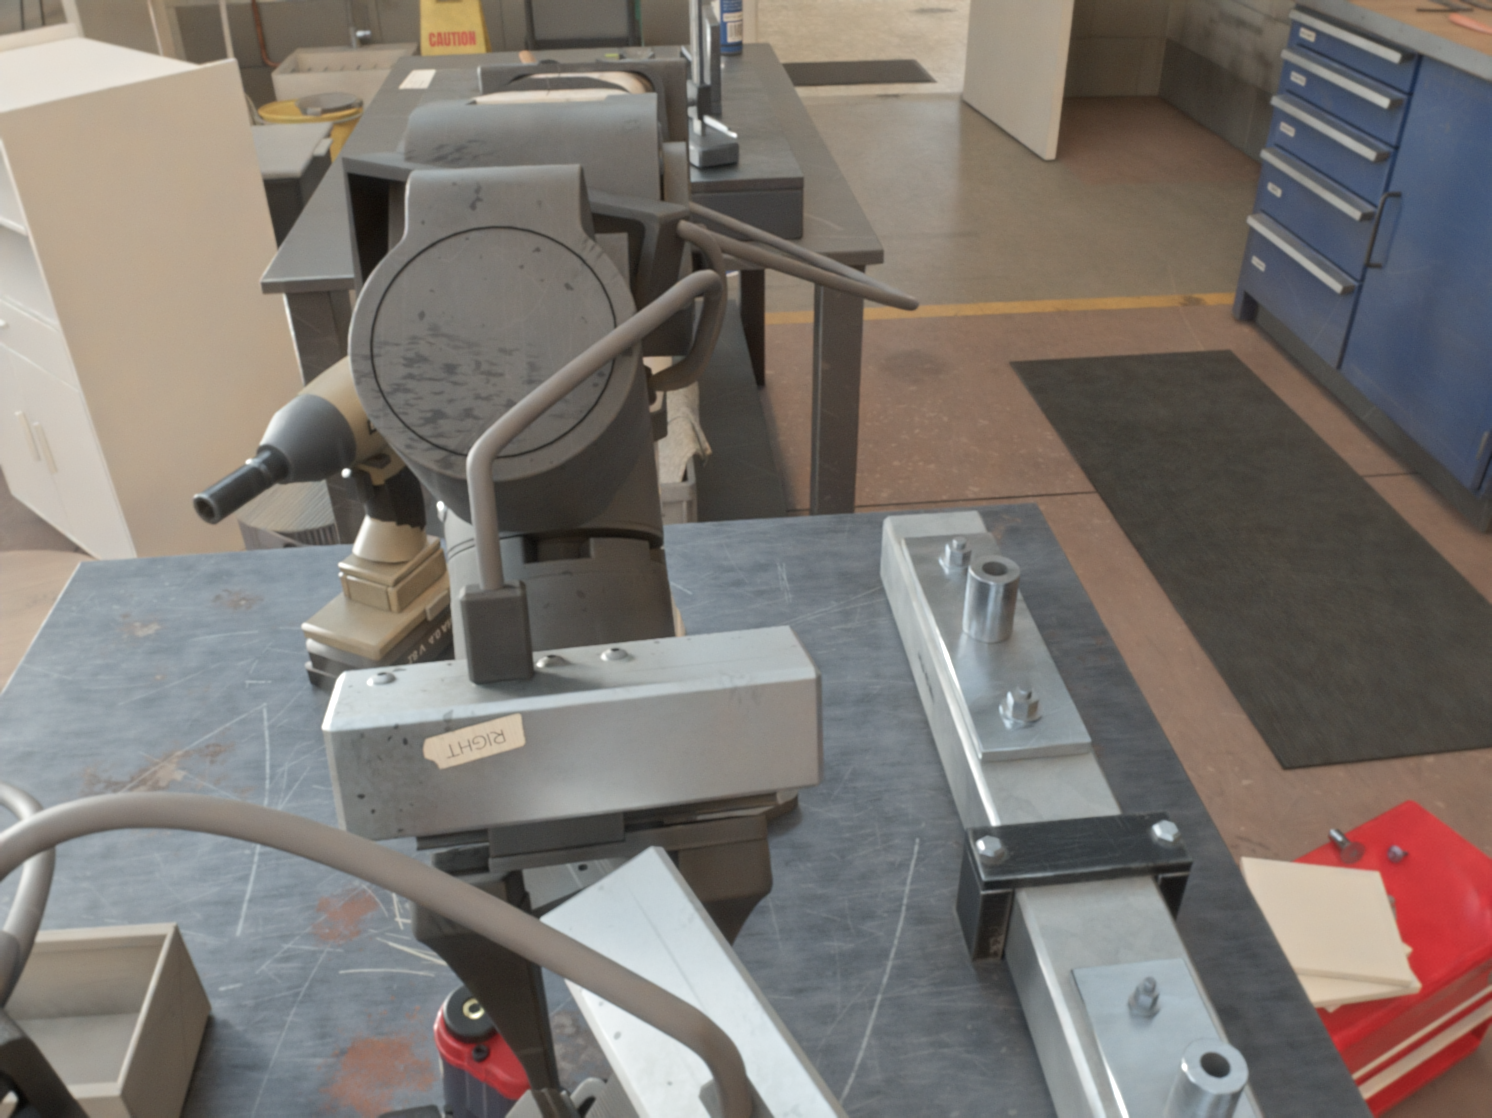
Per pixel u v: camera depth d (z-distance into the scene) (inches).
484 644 8.87
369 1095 25.26
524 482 9.45
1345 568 93.87
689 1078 7.14
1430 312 99.32
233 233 83.04
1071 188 171.74
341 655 34.95
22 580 53.43
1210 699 81.86
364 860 5.49
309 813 31.96
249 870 30.35
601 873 29.64
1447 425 98.18
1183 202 166.63
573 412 9.43
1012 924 27.16
